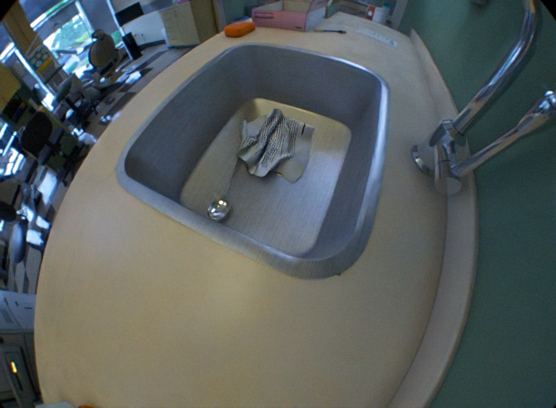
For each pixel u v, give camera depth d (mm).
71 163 1164
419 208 190
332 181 384
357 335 148
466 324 98
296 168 376
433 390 79
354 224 188
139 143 234
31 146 549
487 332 69
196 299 160
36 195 1145
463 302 109
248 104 462
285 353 144
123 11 1111
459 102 189
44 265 153
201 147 389
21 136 408
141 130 230
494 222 107
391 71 298
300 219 357
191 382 128
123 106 1584
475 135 152
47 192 1223
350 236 183
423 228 182
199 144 378
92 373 108
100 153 223
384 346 142
